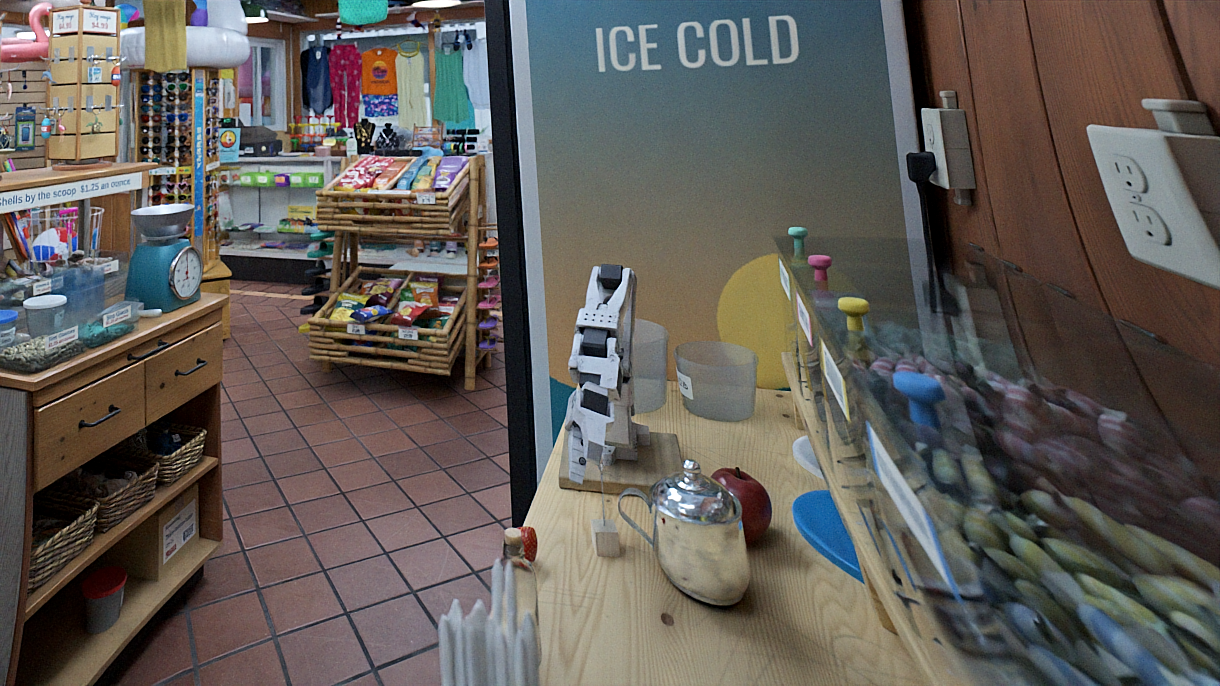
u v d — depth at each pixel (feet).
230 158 19.885
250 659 6.086
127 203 22.359
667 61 4.427
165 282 6.934
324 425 10.509
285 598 6.763
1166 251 2.147
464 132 18.392
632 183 4.431
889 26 3.990
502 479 8.789
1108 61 2.409
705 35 4.359
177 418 7.479
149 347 6.416
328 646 6.171
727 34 4.313
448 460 9.331
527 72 4.753
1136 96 2.330
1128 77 2.345
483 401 11.143
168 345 6.473
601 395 2.755
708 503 2.381
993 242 3.341
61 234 14.845
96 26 7.728
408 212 12.056
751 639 2.259
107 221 22.581
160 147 14.683
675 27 4.430
